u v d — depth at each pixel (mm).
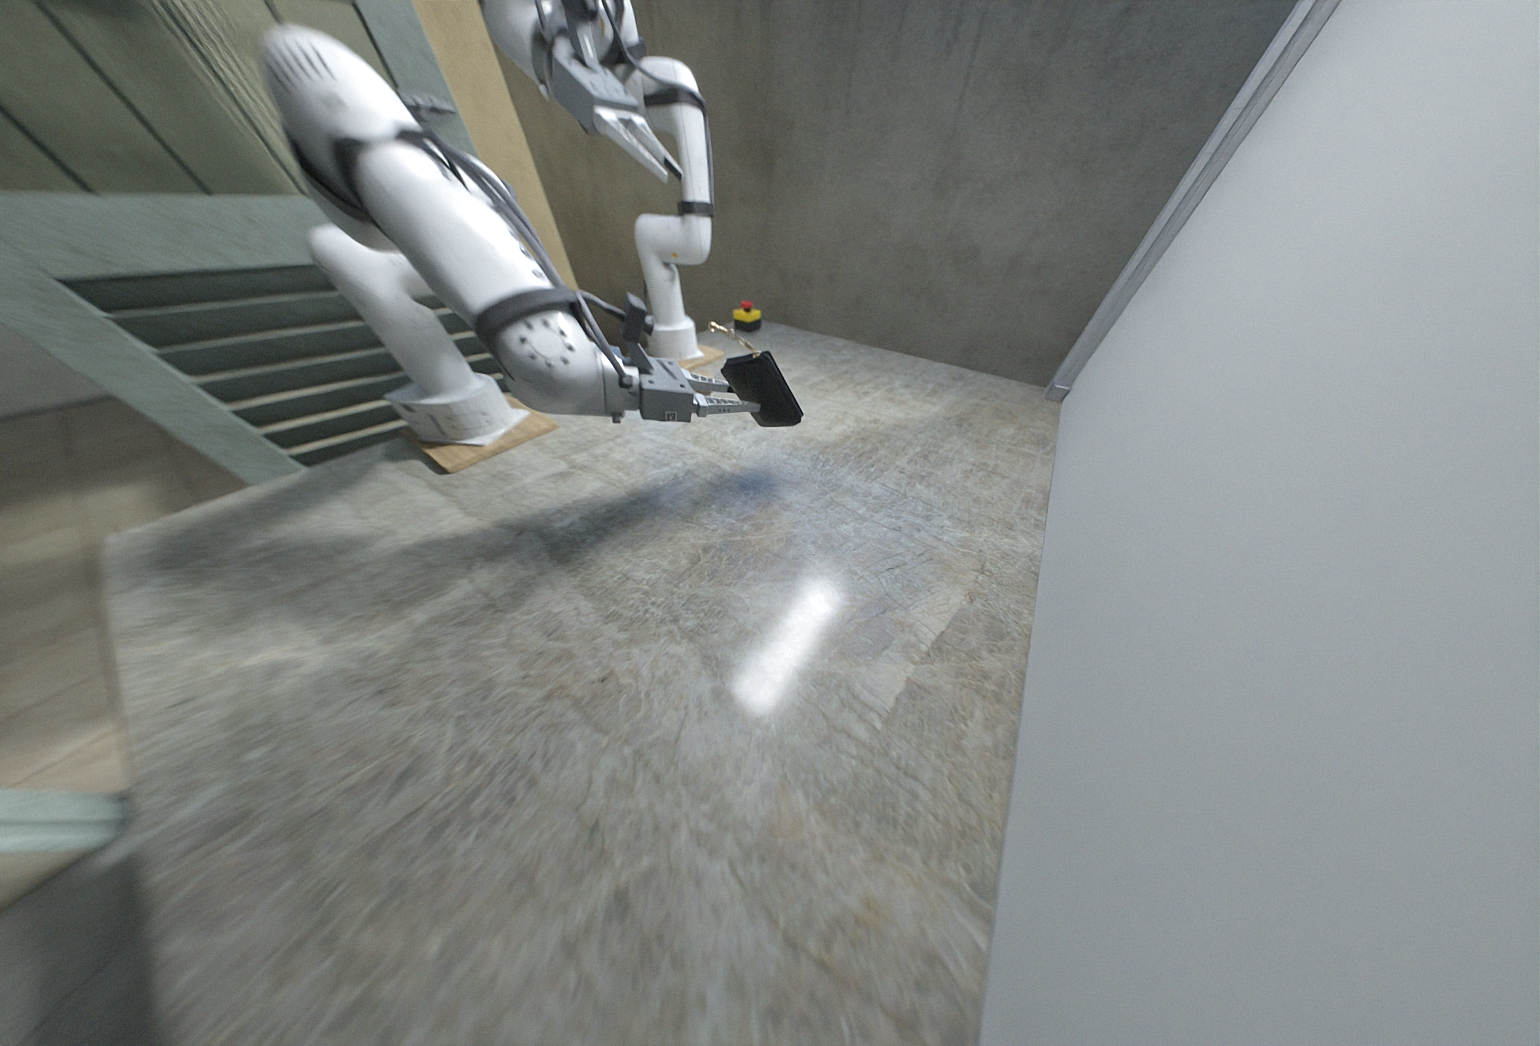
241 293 661
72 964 727
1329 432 176
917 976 210
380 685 317
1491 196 159
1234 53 860
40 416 2216
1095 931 164
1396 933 92
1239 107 502
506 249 255
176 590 379
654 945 215
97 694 1091
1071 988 161
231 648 336
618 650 348
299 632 350
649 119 596
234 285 649
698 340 1034
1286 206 317
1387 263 192
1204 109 925
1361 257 210
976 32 1045
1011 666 350
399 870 234
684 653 348
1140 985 138
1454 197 175
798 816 261
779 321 1996
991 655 358
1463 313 147
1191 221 558
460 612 372
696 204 651
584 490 523
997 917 225
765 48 1323
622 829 253
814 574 425
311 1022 192
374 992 199
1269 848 123
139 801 255
